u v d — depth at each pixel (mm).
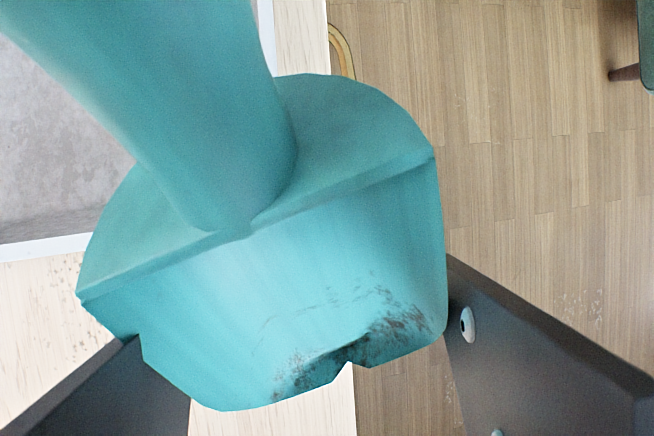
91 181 214
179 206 54
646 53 956
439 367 1110
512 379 61
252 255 94
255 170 51
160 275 77
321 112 63
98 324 223
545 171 1125
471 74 1054
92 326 222
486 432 74
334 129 60
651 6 921
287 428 250
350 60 308
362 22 987
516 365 60
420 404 1109
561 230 1153
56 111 207
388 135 57
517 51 1076
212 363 96
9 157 204
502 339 65
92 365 59
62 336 219
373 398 1079
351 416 257
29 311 214
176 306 83
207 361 94
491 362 70
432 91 1037
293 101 66
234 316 101
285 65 231
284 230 91
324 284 109
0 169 203
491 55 1061
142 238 59
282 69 231
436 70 1034
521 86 1087
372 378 1073
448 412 1130
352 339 139
